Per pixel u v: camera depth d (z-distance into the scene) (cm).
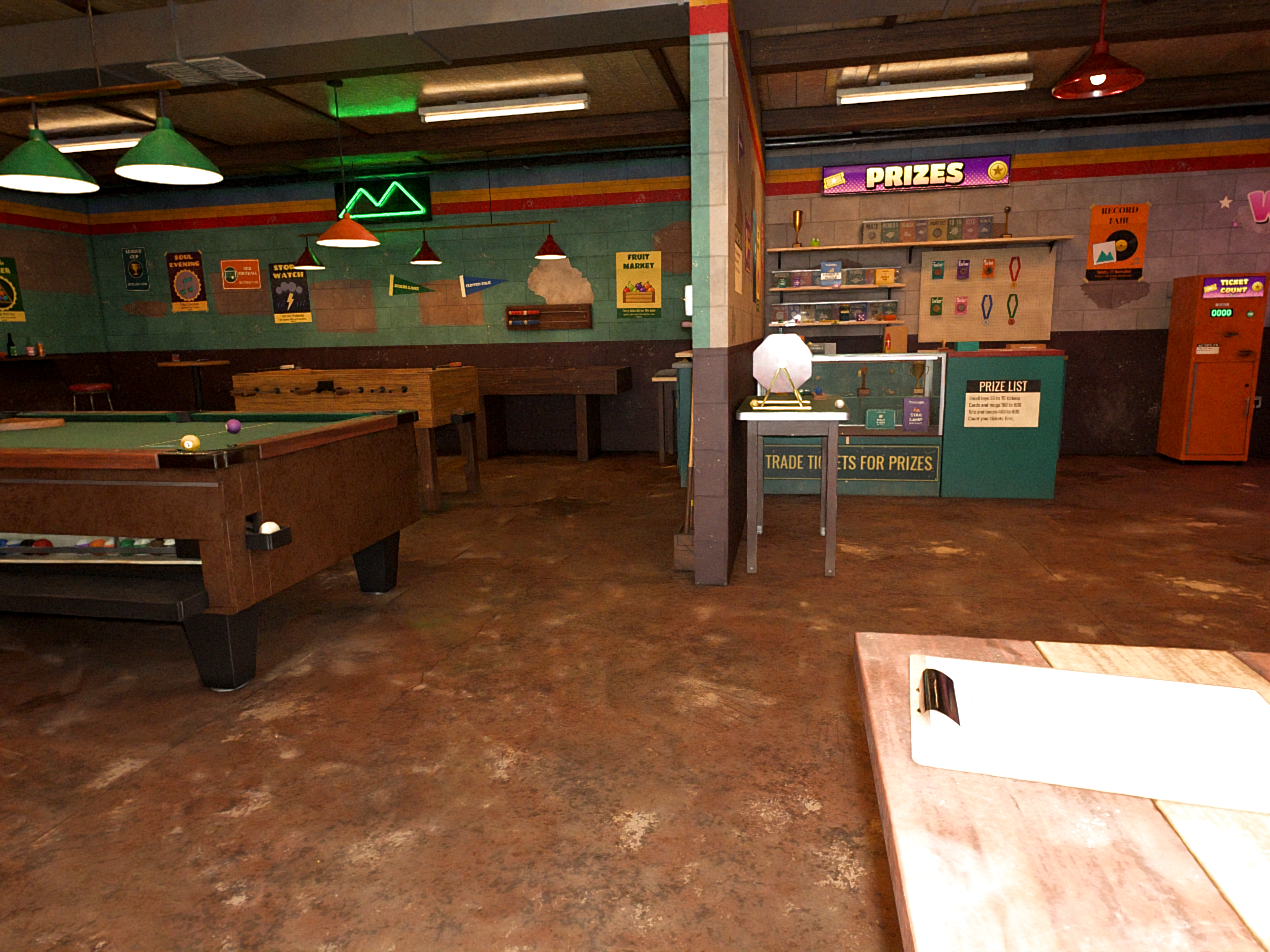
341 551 292.6
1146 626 288.6
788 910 151.7
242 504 239.6
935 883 50.7
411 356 773.4
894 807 58.8
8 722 235.2
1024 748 65.7
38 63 388.2
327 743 218.6
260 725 229.8
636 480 597.4
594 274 721.7
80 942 147.8
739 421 400.8
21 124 577.3
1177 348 613.4
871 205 663.3
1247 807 57.3
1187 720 69.7
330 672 265.3
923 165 645.0
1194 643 272.4
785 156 669.9
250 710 239.3
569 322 732.6
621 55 463.2
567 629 298.9
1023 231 643.6
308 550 272.7
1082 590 328.9
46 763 211.6
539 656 274.4
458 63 427.0
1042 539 408.0
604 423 746.1
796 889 157.4
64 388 794.0
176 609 225.3
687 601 326.8
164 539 260.0
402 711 236.3
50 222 776.5
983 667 81.4
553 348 742.6
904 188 651.1
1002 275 650.9
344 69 394.3
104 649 290.0
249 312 800.4
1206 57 491.0
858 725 221.7
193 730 227.7
